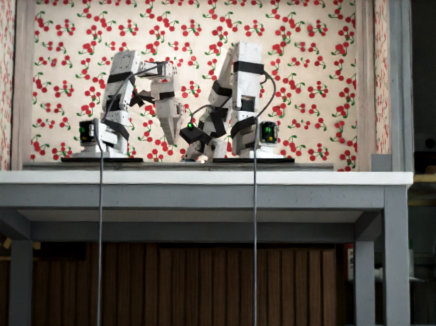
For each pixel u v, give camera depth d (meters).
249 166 2.369
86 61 3.041
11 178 2.352
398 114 2.379
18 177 2.352
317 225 2.905
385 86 2.802
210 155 2.569
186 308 3.108
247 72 2.478
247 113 2.463
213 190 2.356
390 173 2.349
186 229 2.905
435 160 5.054
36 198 2.355
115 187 2.358
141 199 2.353
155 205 2.351
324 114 3.011
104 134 2.410
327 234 2.901
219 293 3.115
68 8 3.068
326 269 3.124
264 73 2.507
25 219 2.833
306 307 3.109
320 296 3.117
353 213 2.752
